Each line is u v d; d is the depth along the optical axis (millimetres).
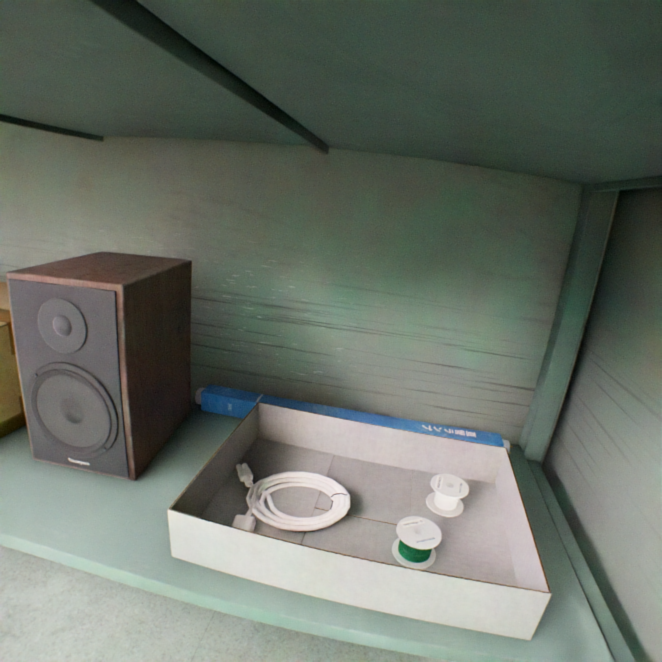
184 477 590
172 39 205
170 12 171
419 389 842
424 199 737
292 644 524
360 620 407
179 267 634
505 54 179
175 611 544
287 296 826
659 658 424
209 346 882
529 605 384
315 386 873
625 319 618
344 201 758
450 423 854
